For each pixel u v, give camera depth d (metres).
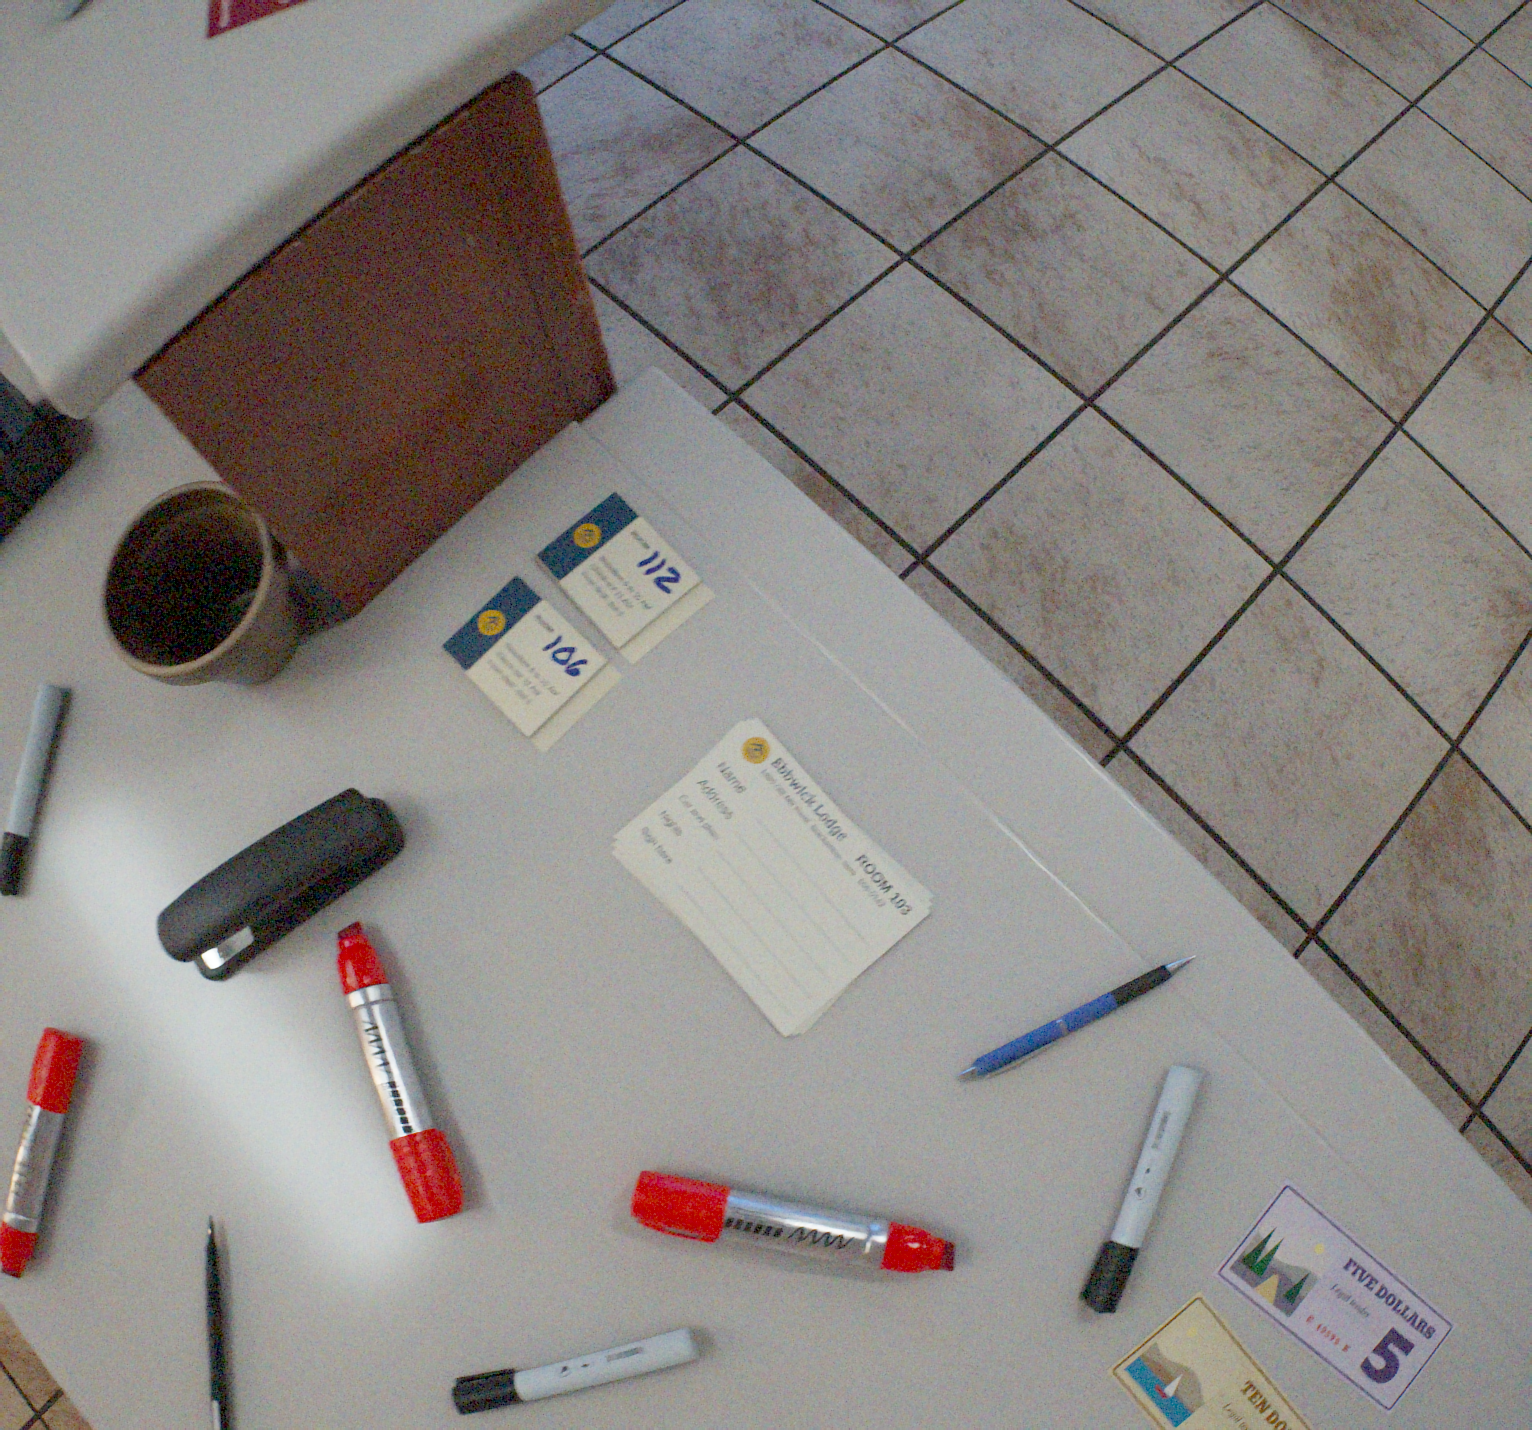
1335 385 1.553
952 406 1.556
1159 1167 0.585
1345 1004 1.349
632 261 1.633
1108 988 0.627
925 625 0.680
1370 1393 0.561
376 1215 0.610
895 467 1.537
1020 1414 0.572
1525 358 1.563
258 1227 0.609
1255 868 1.395
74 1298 0.598
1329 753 1.425
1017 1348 0.582
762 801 0.656
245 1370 0.588
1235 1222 0.592
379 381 0.552
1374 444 1.529
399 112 0.425
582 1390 0.584
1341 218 1.629
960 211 1.639
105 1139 0.623
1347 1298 0.576
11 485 0.695
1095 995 0.627
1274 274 1.602
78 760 0.680
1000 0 1.760
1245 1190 0.596
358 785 0.669
